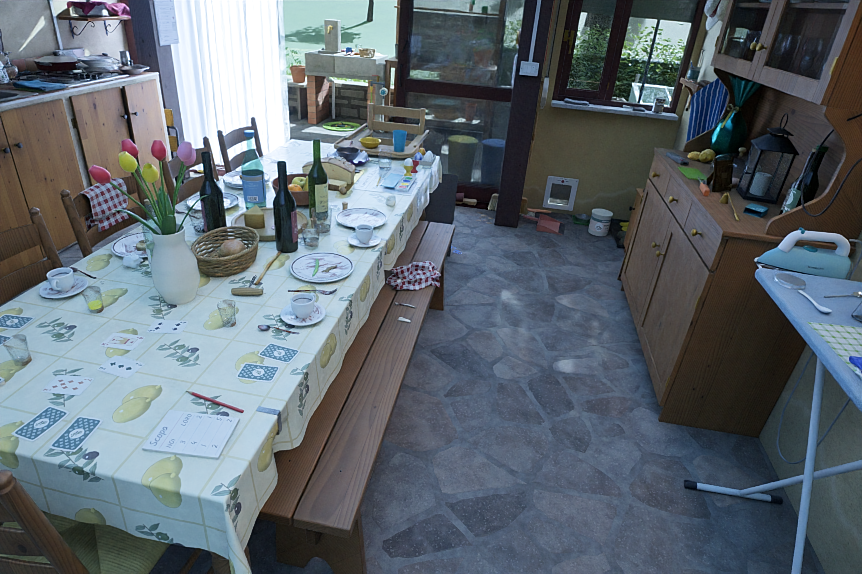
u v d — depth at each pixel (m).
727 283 1.886
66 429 0.993
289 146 2.853
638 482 1.935
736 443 2.146
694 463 2.035
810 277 1.604
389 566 1.587
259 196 1.986
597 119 3.988
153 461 0.945
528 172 4.279
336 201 2.166
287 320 1.350
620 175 4.155
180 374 1.160
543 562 1.631
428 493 1.833
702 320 1.973
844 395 1.696
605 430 2.166
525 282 3.265
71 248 3.250
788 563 1.671
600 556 1.660
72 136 3.150
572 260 3.595
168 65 4.037
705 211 1.979
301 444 1.407
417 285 2.194
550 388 2.382
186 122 4.418
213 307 1.406
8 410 1.024
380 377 1.676
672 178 2.472
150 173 1.155
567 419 2.210
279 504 1.238
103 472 0.915
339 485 1.299
